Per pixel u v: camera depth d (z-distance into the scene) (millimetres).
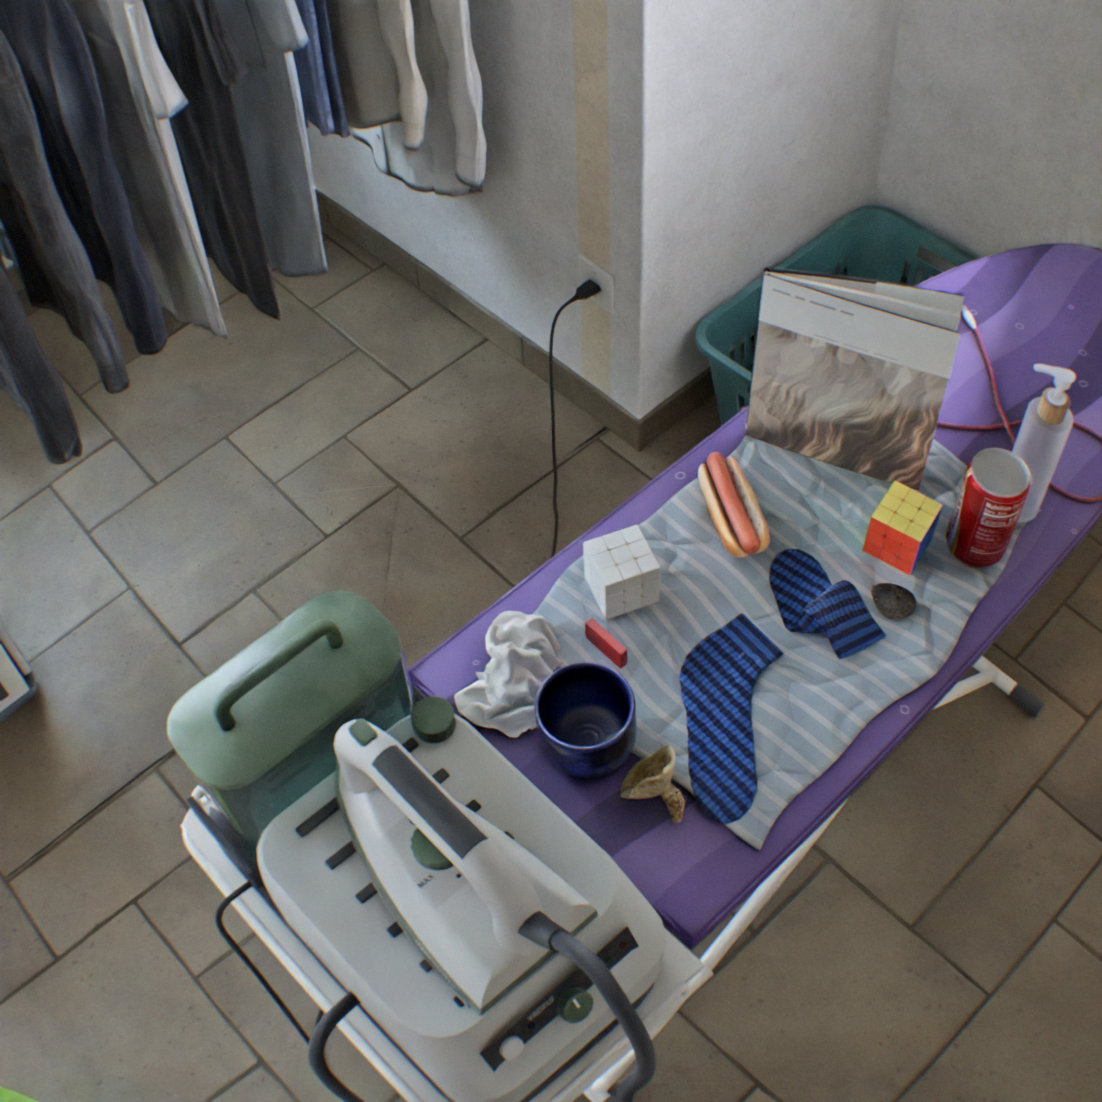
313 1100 1702
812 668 1196
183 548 2318
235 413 2517
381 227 2695
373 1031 1010
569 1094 973
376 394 2531
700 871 1081
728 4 1785
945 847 1911
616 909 942
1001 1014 1733
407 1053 953
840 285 1191
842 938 1831
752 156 2093
